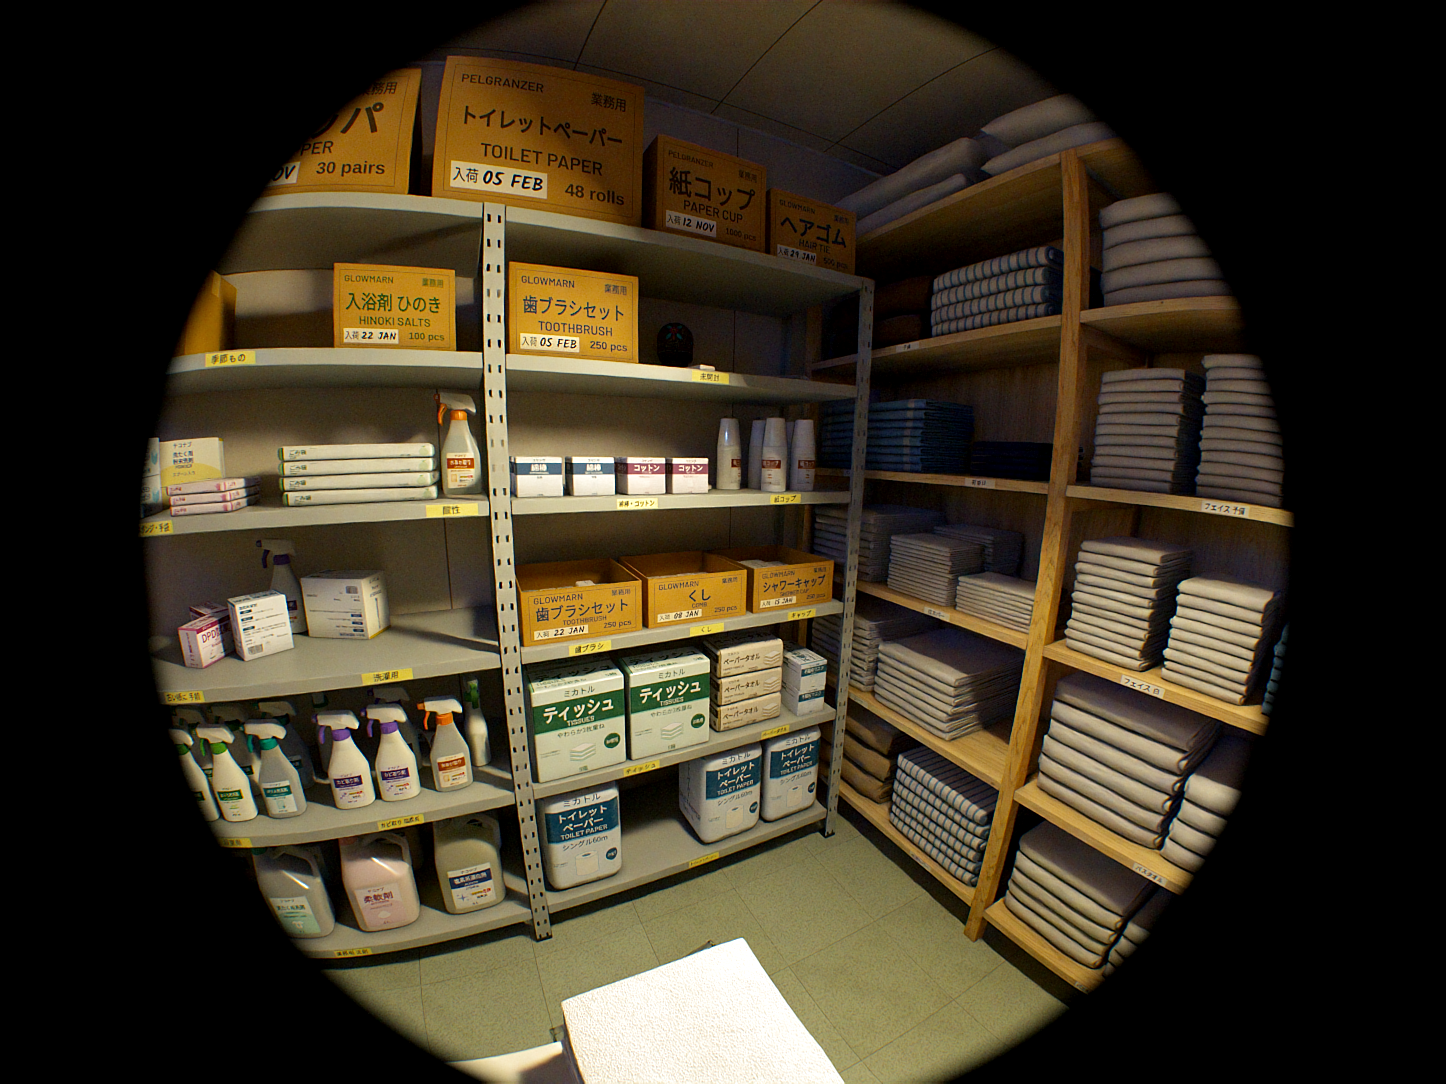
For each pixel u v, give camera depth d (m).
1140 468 0.906
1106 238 0.907
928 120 1.426
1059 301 1.049
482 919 1.189
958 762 1.299
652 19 1.042
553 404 1.442
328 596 1.117
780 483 1.409
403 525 1.317
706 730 1.399
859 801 1.697
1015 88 1.179
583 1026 0.344
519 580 1.392
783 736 1.560
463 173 0.903
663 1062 0.318
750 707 1.488
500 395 1.373
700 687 1.365
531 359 1.017
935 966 1.186
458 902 1.183
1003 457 1.236
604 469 1.173
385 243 1.001
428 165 1.171
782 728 1.508
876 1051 0.966
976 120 1.386
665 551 1.684
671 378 1.161
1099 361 1.254
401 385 1.191
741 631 1.884
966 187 1.172
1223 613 0.773
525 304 1.027
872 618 1.677
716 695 1.439
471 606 1.436
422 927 1.138
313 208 0.786
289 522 0.867
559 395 1.445
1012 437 1.517
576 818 1.271
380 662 1.021
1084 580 1.014
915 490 1.886
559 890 1.308
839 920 1.355
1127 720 0.948
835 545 1.739
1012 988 1.085
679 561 1.604
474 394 1.342
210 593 1.116
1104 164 0.872
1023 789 1.151
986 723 1.446
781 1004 0.369
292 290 1.091
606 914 1.365
